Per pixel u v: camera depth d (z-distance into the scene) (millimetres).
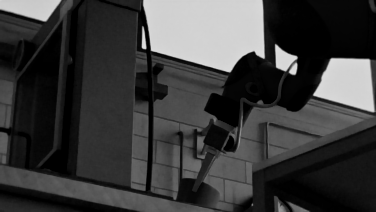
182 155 7785
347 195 1787
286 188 1720
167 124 7916
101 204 1876
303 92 2389
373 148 1562
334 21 1835
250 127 8300
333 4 1842
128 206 1899
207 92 8244
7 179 1804
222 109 2437
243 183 8024
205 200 2462
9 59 7378
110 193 1892
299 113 8625
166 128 7895
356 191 1771
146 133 7785
